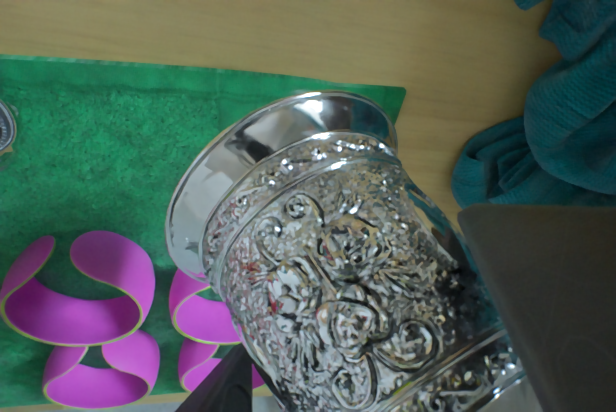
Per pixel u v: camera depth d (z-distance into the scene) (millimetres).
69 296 236
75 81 148
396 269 56
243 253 68
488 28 162
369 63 165
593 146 170
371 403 51
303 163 69
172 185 189
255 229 67
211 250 75
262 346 65
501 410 51
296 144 71
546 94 162
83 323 230
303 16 148
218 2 140
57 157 170
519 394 53
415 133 194
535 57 174
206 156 71
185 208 75
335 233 60
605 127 163
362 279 57
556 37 153
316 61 161
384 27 155
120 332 223
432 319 53
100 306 239
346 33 155
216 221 73
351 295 55
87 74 147
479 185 198
